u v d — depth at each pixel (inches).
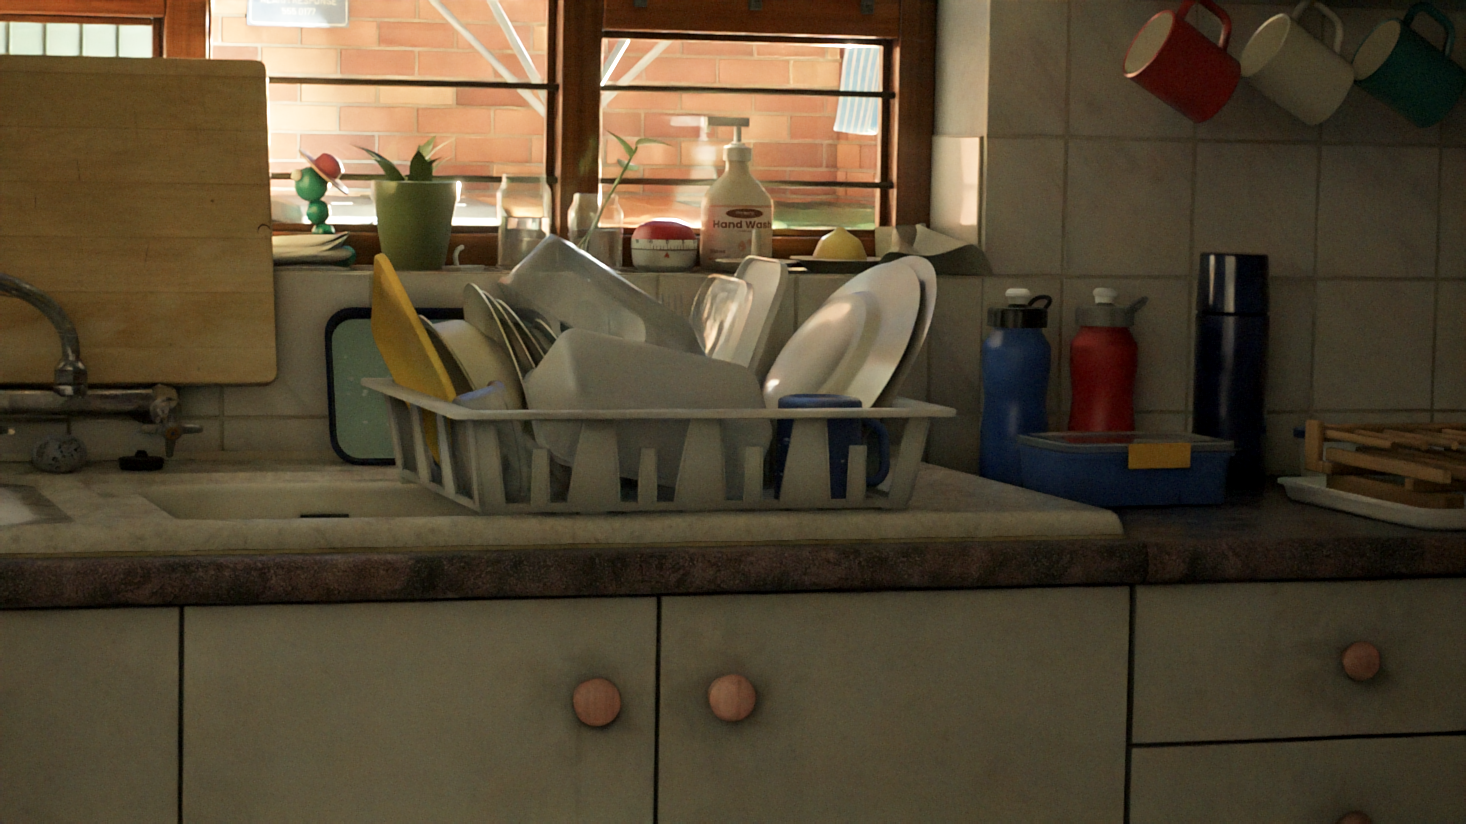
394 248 144.50
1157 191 151.81
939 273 151.58
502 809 121.47
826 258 149.85
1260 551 128.54
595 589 120.85
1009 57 149.18
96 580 115.39
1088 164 150.71
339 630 119.18
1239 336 148.20
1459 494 134.23
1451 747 132.84
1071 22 149.95
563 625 121.61
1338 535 130.76
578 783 122.25
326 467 138.77
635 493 129.46
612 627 122.16
